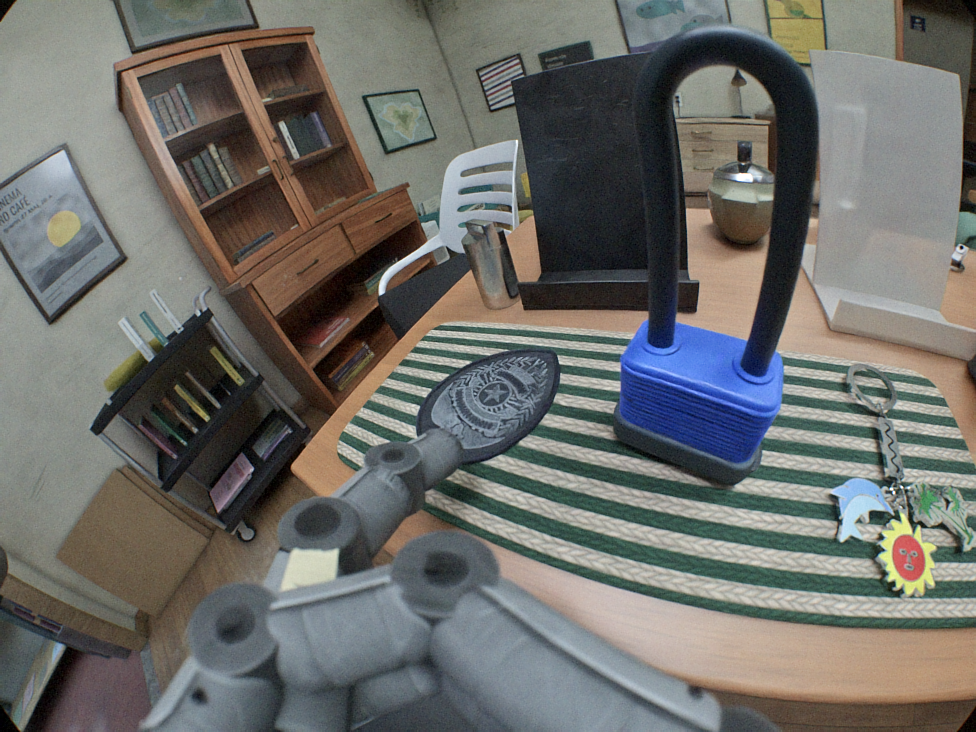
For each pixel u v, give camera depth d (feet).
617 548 0.289
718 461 0.269
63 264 1.564
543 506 0.358
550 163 0.675
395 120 6.043
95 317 2.129
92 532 1.848
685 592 0.224
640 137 0.174
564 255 0.772
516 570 0.313
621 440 0.371
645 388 0.295
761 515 0.244
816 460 0.249
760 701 0.880
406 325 2.771
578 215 0.707
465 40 6.173
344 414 0.633
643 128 0.166
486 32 5.806
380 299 3.529
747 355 0.223
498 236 0.650
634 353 0.301
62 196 1.307
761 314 0.191
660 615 0.223
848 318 0.370
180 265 3.178
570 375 0.512
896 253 0.412
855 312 0.370
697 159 4.870
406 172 6.810
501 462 0.426
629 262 0.700
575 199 0.692
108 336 2.335
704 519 0.273
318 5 3.352
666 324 0.270
